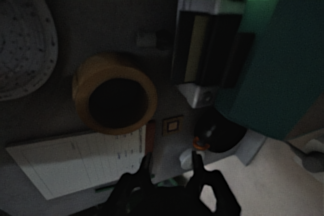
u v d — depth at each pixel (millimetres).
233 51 143
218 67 175
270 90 151
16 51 158
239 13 145
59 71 188
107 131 213
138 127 231
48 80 189
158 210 152
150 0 180
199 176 191
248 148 502
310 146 322
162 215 152
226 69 154
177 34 147
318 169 296
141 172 201
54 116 220
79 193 350
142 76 183
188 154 400
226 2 134
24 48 159
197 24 148
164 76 250
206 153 474
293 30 122
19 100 190
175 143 377
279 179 453
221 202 160
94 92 221
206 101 198
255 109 168
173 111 307
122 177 197
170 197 169
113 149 294
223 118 314
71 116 230
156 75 243
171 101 288
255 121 174
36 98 196
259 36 137
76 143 252
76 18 164
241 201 627
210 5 140
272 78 145
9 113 195
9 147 212
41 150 235
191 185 173
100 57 181
